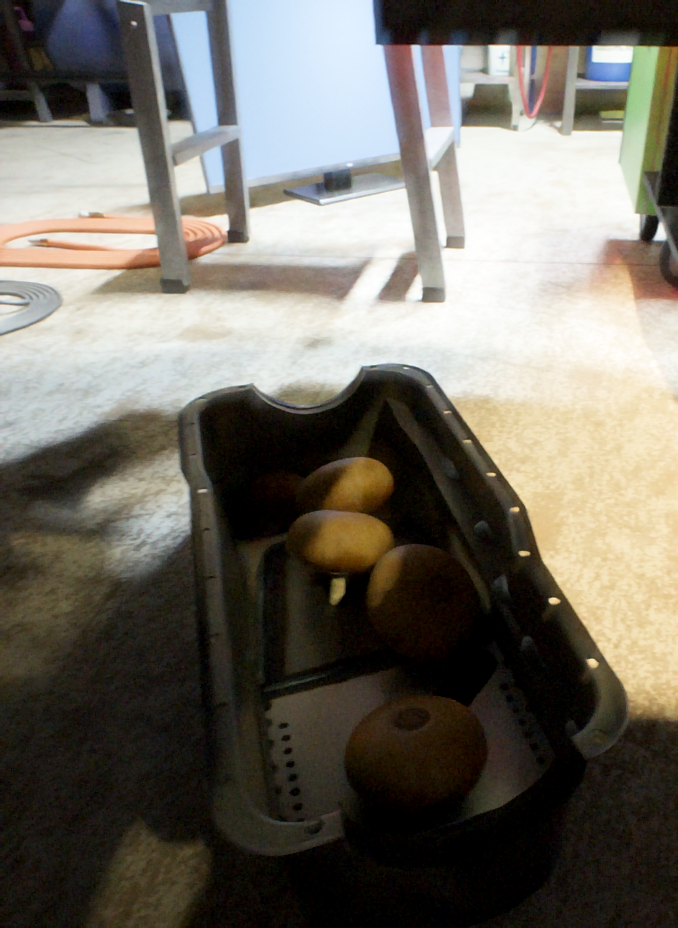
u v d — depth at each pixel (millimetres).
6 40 3123
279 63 1792
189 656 649
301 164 1961
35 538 791
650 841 505
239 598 505
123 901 476
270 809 371
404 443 703
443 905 425
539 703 447
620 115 3148
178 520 815
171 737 579
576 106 3275
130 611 697
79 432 979
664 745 569
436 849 353
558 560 752
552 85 3232
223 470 652
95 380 1108
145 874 490
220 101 1494
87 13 2858
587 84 2721
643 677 624
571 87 2717
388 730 400
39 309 1332
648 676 625
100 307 1361
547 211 1898
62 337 1246
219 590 423
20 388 1089
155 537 790
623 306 1338
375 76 1986
